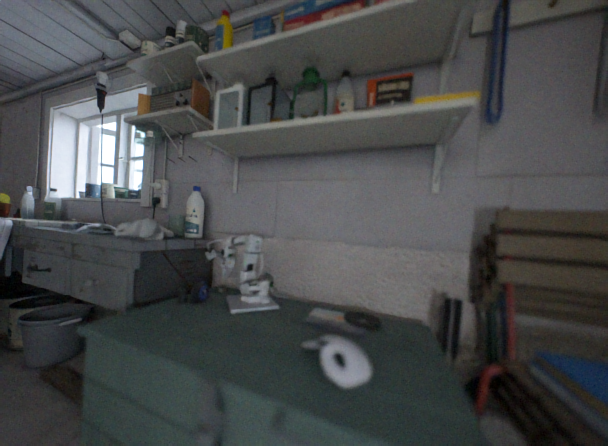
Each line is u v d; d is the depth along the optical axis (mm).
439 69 788
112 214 1456
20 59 1500
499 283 586
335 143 831
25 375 1083
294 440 299
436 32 676
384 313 850
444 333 651
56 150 1755
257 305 773
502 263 559
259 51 796
